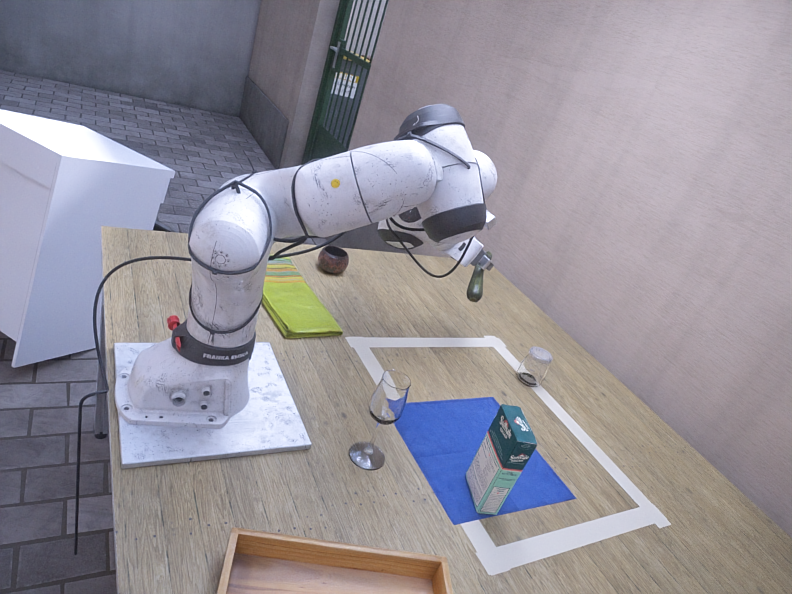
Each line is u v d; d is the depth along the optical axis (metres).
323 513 0.842
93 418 1.761
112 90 4.990
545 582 0.857
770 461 1.269
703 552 1.029
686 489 1.187
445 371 1.298
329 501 0.865
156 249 1.371
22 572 1.297
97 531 1.445
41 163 1.568
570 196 1.817
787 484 1.236
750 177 1.326
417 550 0.836
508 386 1.328
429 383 1.235
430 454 1.031
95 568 1.361
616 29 1.674
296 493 0.859
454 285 1.753
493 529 0.920
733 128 1.364
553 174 1.885
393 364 1.256
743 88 1.344
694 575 0.969
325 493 0.876
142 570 0.681
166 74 5.102
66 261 1.722
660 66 1.543
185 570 0.699
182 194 3.498
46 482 1.517
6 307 1.709
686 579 0.955
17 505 1.436
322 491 0.878
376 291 1.547
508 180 2.082
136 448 0.822
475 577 0.826
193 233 0.712
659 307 1.528
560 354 1.563
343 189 0.749
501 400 1.265
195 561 0.713
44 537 1.387
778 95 1.274
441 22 2.500
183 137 4.492
